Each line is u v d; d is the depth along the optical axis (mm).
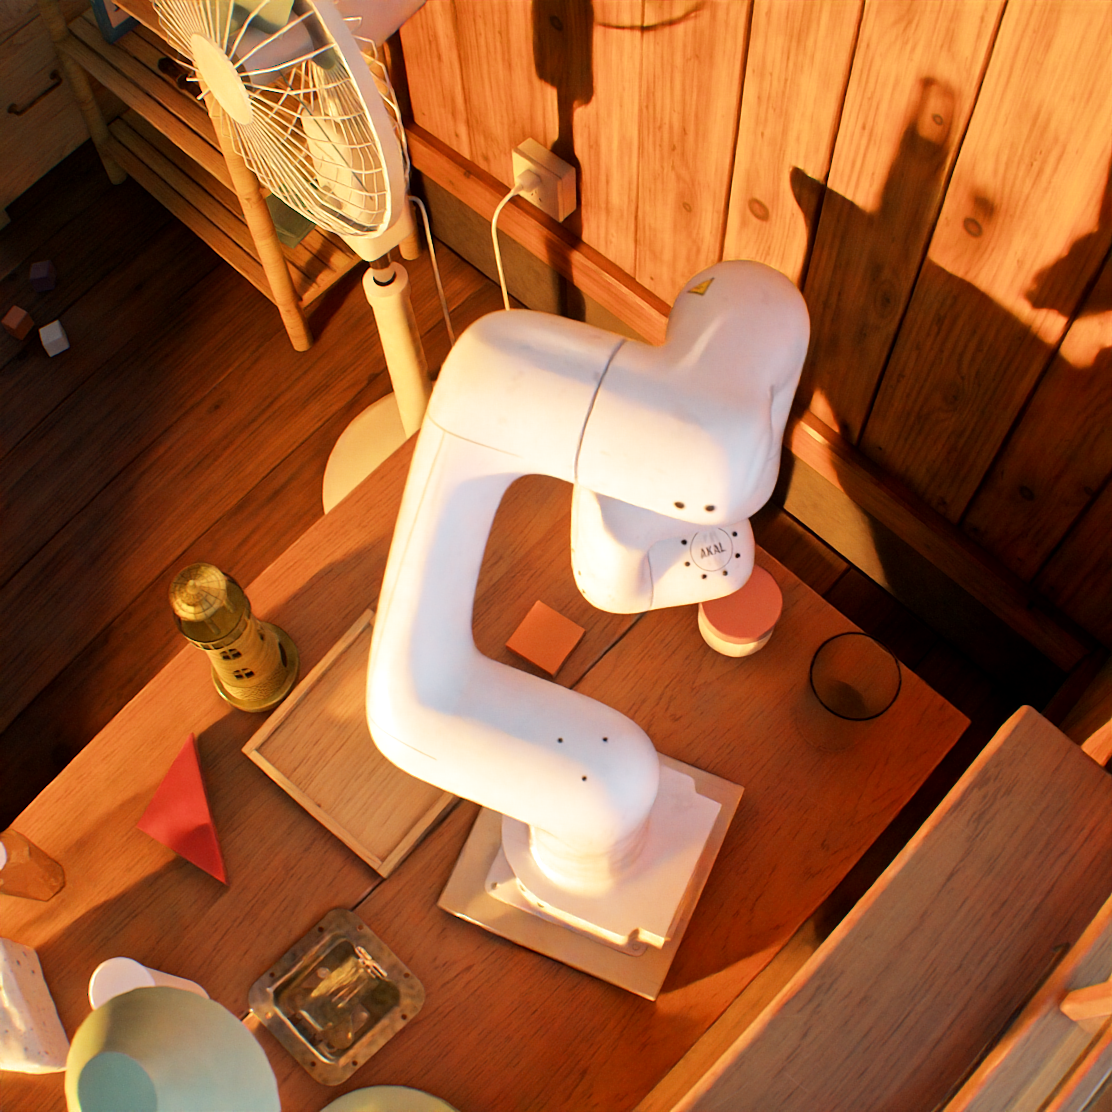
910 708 1004
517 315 638
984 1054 622
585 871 802
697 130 1352
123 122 2052
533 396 617
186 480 1891
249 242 1934
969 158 1084
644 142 1443
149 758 967
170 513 1868
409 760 695
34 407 1942
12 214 2115
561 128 1551
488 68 1562
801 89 1178
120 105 2147
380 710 688
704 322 641
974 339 1274
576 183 1629
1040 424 1294
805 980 667
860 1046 652
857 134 1171
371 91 888
